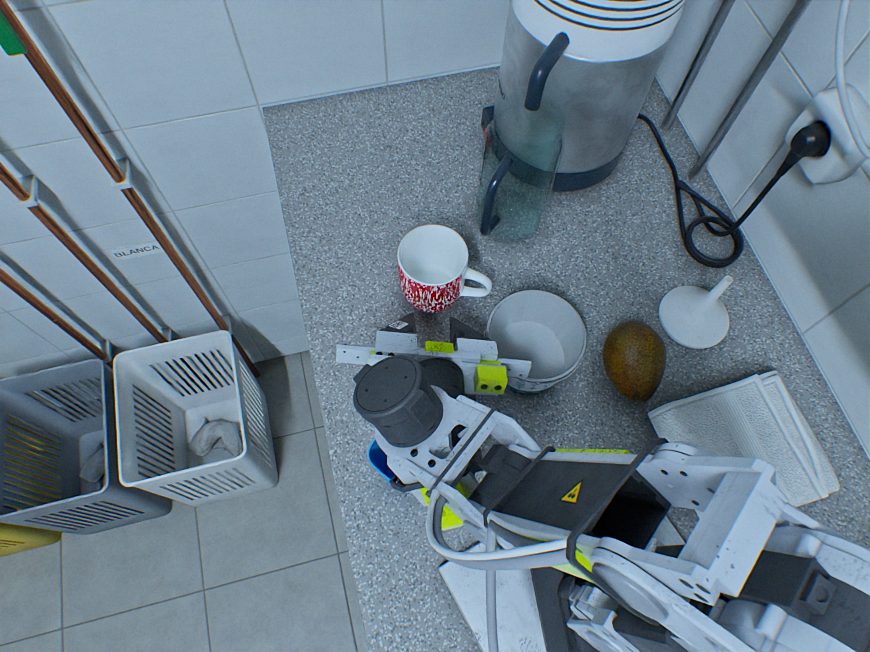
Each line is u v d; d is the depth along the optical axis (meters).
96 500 1.243
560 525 0.362
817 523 0.288
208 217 1.116
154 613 1.445
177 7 0.750
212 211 1.104
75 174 0.943
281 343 1.655
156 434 1.549
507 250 0.823
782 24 0.652
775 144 0.749
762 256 0.820
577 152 0.780
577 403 0.735
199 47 0.807
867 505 0.692
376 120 0.913
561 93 0.699
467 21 0.881
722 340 0.775
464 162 0.884
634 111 0.753
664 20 0.625
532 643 0.615
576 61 0.655
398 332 0.629
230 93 0.885
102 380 1.286
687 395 0.743
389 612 0.634
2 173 0.848
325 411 0.723
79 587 1.464
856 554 0.268
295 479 1.585
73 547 1.501
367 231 0.830
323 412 0.722
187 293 1.319
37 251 1.076
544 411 0.730
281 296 1.434
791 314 0.792
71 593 1.458
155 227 1.033
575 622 0.528
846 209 0.668
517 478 0.438
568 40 0.634
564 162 0.798
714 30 0.759
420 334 0.768
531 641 0.616
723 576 0.250
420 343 0.763
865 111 0.608
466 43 0.916
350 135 0.900
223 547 1.511
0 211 0.970
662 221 0.850
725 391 0.713
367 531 0.667
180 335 1.473
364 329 0.769
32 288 1.164
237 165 1.018
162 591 1.465
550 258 0.819
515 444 0.491
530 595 0.634
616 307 0.791
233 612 1.450
